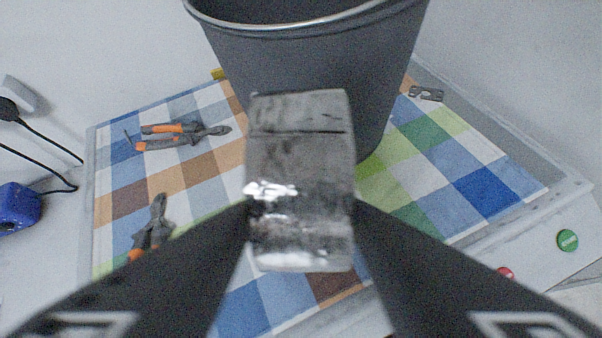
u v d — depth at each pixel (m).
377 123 0.367
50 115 0.606
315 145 0.130
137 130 0.569
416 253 0.085
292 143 0.131
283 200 0.127
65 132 0.649
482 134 0.449
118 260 0.405
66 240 0.587
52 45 0.514
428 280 0.070
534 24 0.434
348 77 0.262
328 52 0.233
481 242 0.364
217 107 0.578
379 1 0.203
